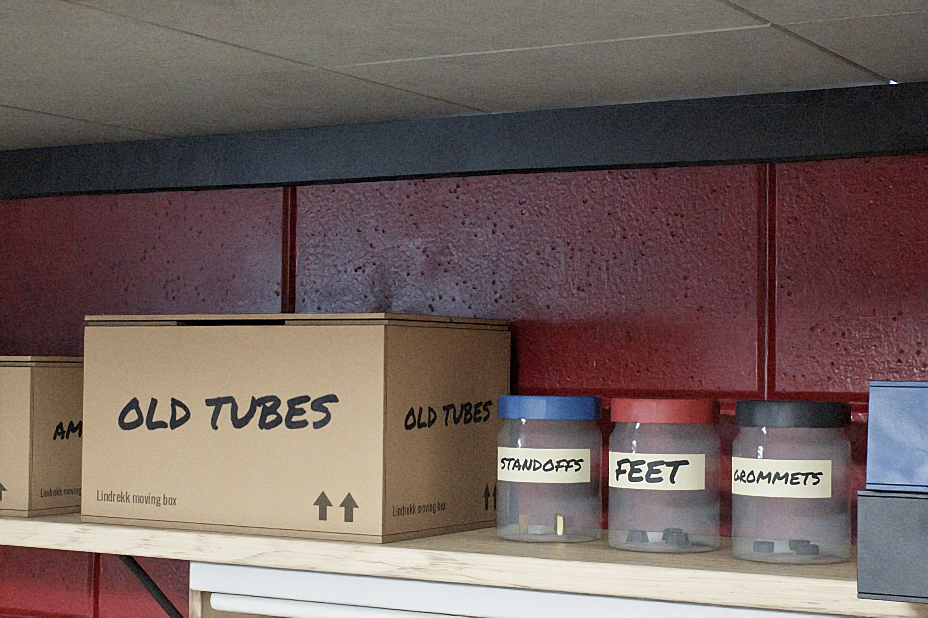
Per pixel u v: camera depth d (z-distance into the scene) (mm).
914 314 1145
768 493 1035
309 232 1395
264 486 1176
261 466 1178
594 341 1263
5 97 1243
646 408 1093
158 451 1224
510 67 1103
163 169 1464
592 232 1267
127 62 1098
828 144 1171
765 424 1040
